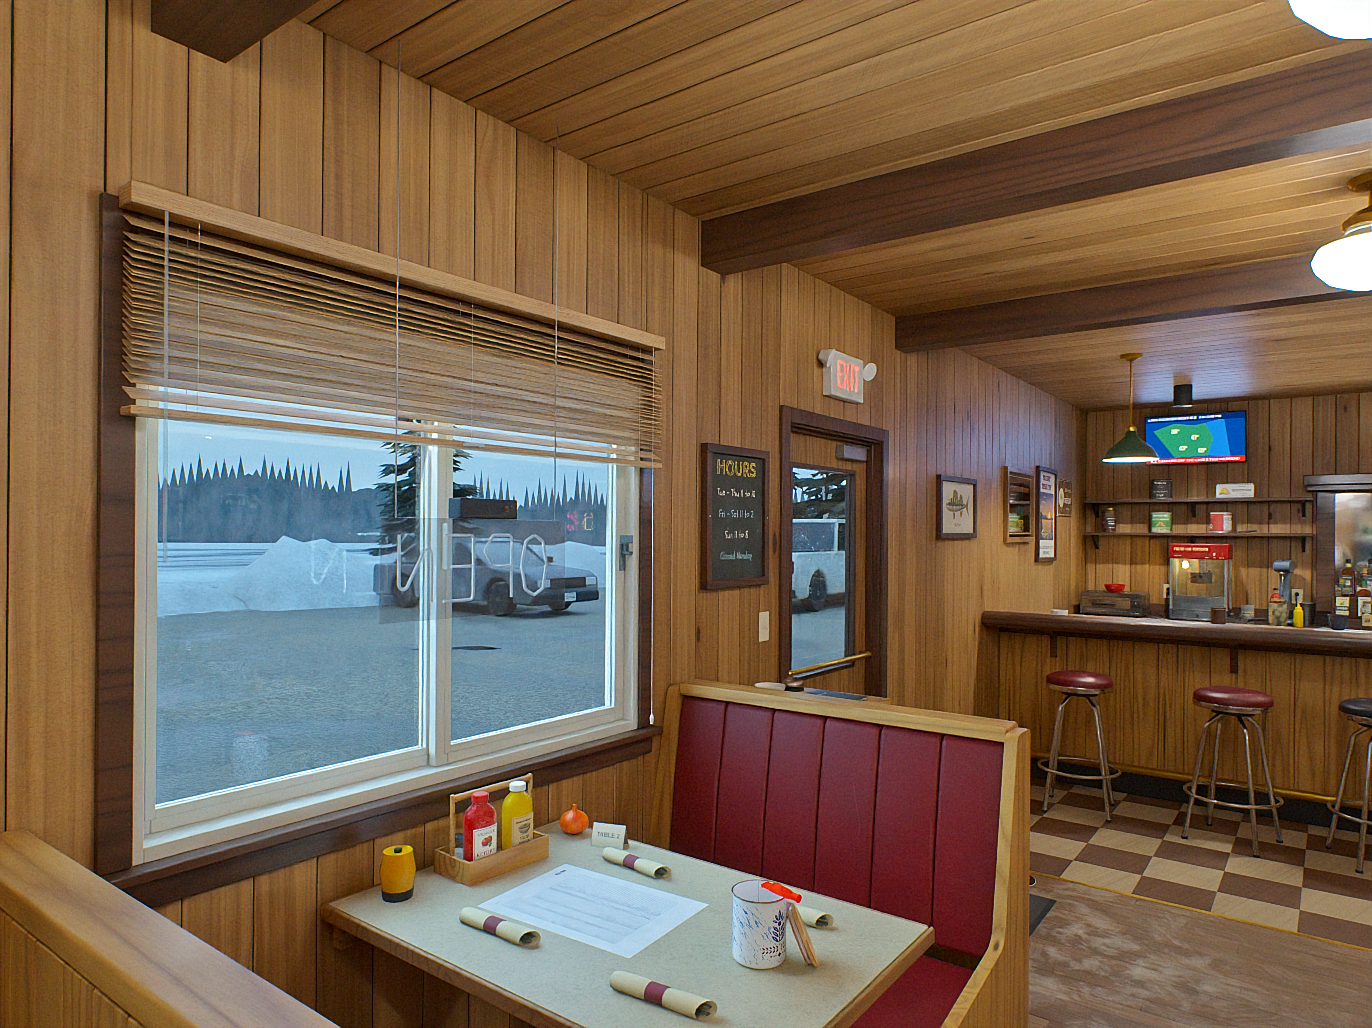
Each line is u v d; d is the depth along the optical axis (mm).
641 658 2818
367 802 2033
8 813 1489
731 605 3262
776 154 2543
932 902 2364
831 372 3802
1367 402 6633
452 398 2146
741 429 3313
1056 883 3965
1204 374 5946
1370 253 2570
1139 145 2248
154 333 1617
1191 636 4845
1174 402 6390
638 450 2823
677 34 1934
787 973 1637
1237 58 2014
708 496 3088
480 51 2009
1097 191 2395
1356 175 2661
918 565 4717
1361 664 4682
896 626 4484
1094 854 4328
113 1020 1000
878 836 2464
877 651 4317
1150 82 2124
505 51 2008
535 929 1810
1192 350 5183
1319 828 4740
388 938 1772
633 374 2748
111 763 1599
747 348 3341
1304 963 3238
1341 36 1387
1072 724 5560
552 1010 1504
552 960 1679
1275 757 4910
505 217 2368
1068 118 2311
